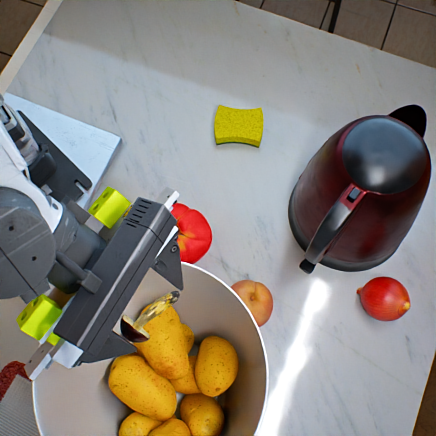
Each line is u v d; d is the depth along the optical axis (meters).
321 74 1.039
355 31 2.080
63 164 0.953
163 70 1.047
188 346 0.818
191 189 0.964
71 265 0.371
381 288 0.831
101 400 0.773
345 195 0.707
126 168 0.979
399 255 0.919
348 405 0.841
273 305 0.894
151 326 0.720
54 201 0.434
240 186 0.965
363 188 0.707
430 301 0.893
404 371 0.857
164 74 1.044
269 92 1.028
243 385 0.765
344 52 1.055
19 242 0.332
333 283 0.905
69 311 0.399
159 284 0.705
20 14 2.128
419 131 0.765
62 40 1.073
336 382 0.852
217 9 1.093
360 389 0.849
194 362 0.780
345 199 0.705
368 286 0.851
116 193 0.473
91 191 0.946
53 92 1.034
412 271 0.910
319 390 0.849
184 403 0.787
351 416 0.836
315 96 1.023
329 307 0.892
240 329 0.702
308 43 1.063
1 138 0.351
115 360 0.786
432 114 1.007
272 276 0.910
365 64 1.045
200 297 0.727
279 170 0.974
